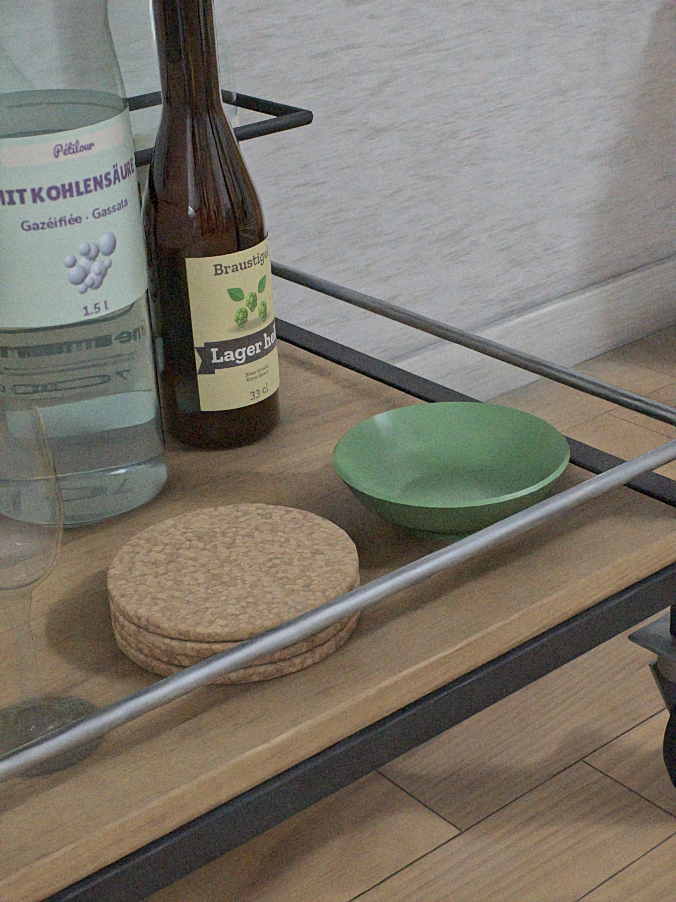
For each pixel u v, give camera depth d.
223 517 0.646
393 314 0.812
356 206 1.075
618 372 1.246
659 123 1.251
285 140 1.018
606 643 0.894
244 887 0.726
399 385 0.821
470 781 0.787
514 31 1.118
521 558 0.649
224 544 0.625
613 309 1.269
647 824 0.750
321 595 0.585
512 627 0.611
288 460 0.746
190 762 0.536
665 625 0.722
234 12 0.962
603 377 1.239
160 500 0.715
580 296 1.239
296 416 0.792
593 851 0.735
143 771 0.533
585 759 0.798
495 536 0.591
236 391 0.746
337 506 0.701
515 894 0.711
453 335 0.779
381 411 0.792
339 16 1.015
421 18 1.059
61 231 0.631
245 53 0.977
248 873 0.734
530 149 1.167
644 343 1.298
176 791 0.523
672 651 0.702
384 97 1.060
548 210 1.200
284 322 0.914
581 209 1.224
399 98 1.069
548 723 0.828
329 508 0.699
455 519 0.638
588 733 0.818
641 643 0.711
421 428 0.718
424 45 1.068
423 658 0.586
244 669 0.575
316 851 0.746
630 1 1.185
